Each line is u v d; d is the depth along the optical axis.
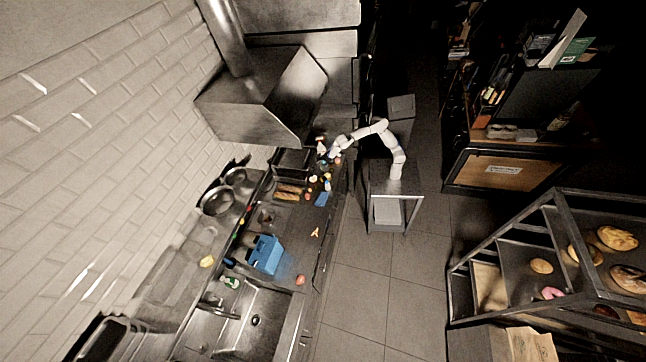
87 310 0.977
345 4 1.308
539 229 1.245
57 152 0.820
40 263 0.825
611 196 0.963
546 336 1.144
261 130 1.339
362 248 2.582
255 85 1.308
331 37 1.468
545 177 2.188
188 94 1.278
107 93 0.927
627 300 0.763
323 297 2.342
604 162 2.769
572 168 2.073
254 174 1.639
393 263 2.433
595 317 1.007
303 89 1.442
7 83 0.705
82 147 0.877
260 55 1.552
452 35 3.263
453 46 3.000
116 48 0.938
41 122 0.775
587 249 0.861
